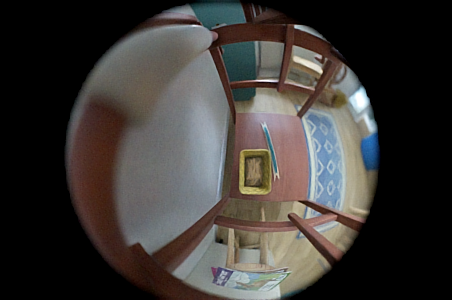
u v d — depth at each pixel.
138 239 0.069
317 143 0.481
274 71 0.691
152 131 0.143
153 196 0.144
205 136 0.393
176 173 0.226
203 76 0.295
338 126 0.367
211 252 0.365
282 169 0.426
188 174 0.283
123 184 0.081
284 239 0.396
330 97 0.411
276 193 0.407
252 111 0.756
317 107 0.512
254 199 0.439
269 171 0.370
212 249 0.399
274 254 0.363
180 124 0.228
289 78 0.687
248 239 0.503
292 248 0.321
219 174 0.622
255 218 0.545
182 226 0.224
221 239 0.559
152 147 0.148
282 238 0.407
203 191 0.394
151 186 0.143
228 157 0.729
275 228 0.170
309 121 0.538
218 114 0.545
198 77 0.262
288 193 0.382
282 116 0.486
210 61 0.319
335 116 0.388
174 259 0.056
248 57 0.325
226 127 0.721
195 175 0.327
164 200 0.174
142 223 0.097
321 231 0.244
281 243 0.390
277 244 0.400
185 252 0.084
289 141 0.442
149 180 0.140
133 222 0.078
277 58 0.443
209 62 0.312
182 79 0.187
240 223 0.219
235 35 0.094
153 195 0.145
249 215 0.566
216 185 0.582
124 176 0.085
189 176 0.288
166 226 0.160
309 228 0.087
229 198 0.503
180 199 0.236
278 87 0.279
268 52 0.410
